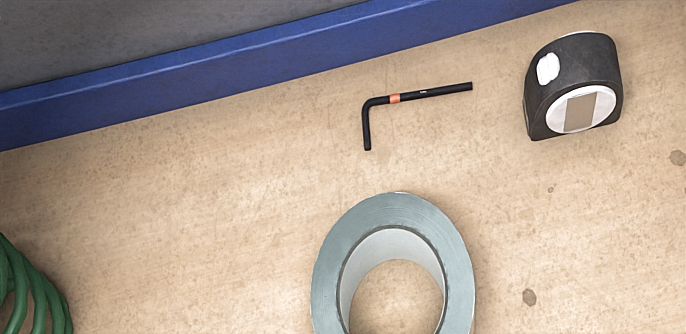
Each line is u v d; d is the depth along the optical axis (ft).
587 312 2.673
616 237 2.712
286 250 2.738
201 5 2.579
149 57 2.683
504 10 2.799
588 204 2.733
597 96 2.608
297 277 2.722
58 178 2.801
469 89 2.802
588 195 2.738
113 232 2.765
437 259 2.542
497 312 2.682
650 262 2.694
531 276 2.699
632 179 2.743
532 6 2.815
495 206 2.742
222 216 2.764
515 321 2.675
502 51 2.832
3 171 2.810
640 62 2.809
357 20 2.685
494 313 2.682
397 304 2.697
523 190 2.748
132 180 2.793
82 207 2.782
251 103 2.827
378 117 2.806
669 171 2.743
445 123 2.795
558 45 2.592
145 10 2.550
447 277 2.529
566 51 2.584
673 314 2.664
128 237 2.761
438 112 2.803
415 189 2.760
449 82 2.819
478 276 2.704
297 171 2.783
